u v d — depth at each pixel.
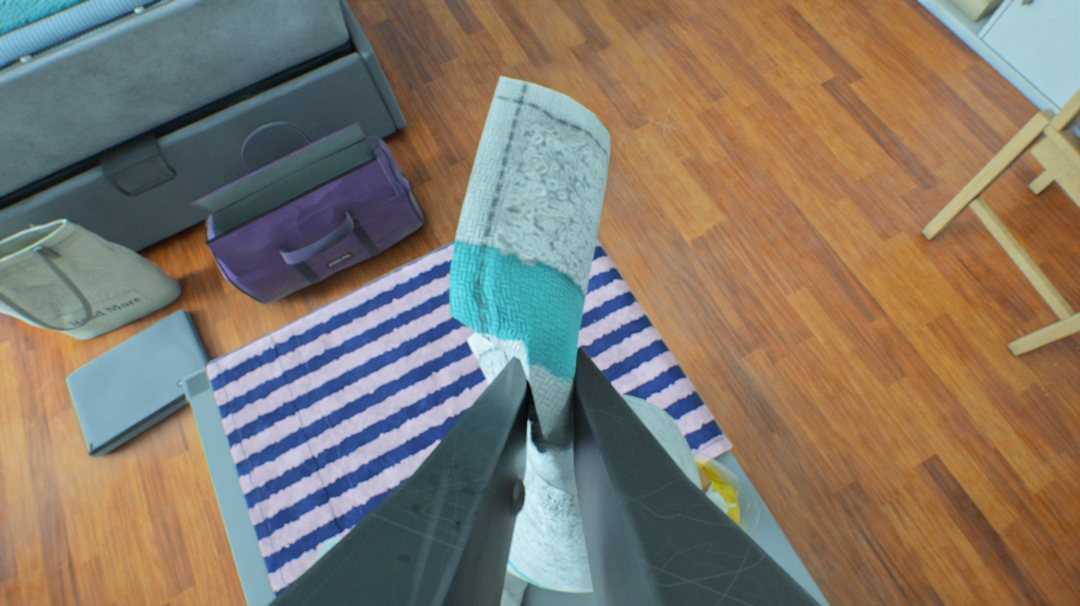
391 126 1.618
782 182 1.548
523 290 0.085
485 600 0.071
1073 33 1.433
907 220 1.484
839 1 1.793
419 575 0.053
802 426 1.299
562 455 0.099
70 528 1.298
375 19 1.871
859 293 1.414
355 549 0.056
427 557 0.055
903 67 1.678
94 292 1.337
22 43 1.047
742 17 1.787
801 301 1.415
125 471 1.343
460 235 0.088
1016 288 1.397
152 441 1.367
